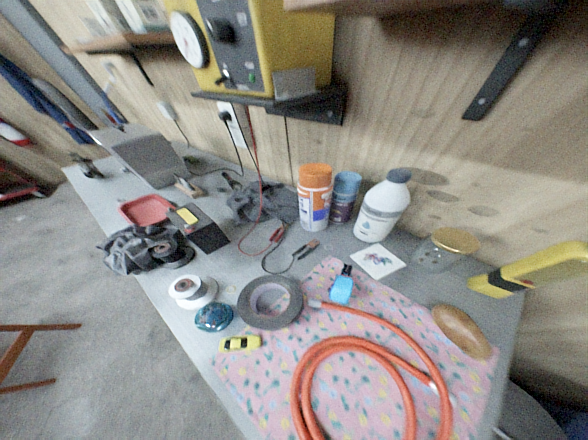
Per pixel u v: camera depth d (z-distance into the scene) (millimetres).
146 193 773
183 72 680
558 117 248
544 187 305
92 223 1891
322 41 302
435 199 434
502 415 467
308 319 383
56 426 840
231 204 686
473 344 306
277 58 270
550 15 198
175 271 484
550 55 221
